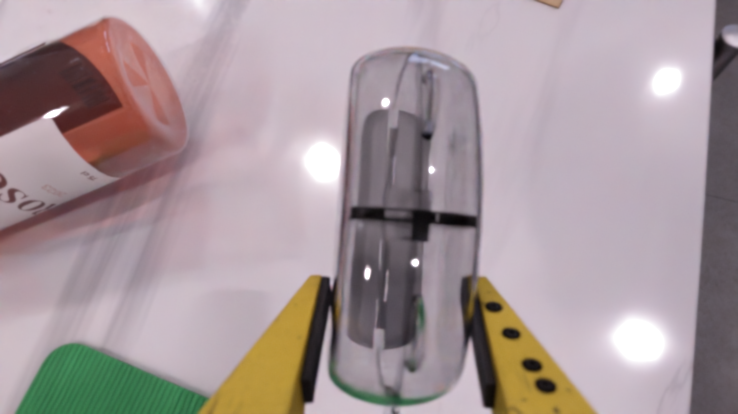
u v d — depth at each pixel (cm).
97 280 28.8
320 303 11.4
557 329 26.0
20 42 36.2
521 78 31.9
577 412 8.2
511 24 33.6
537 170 29.5
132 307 28.1
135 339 27.4
